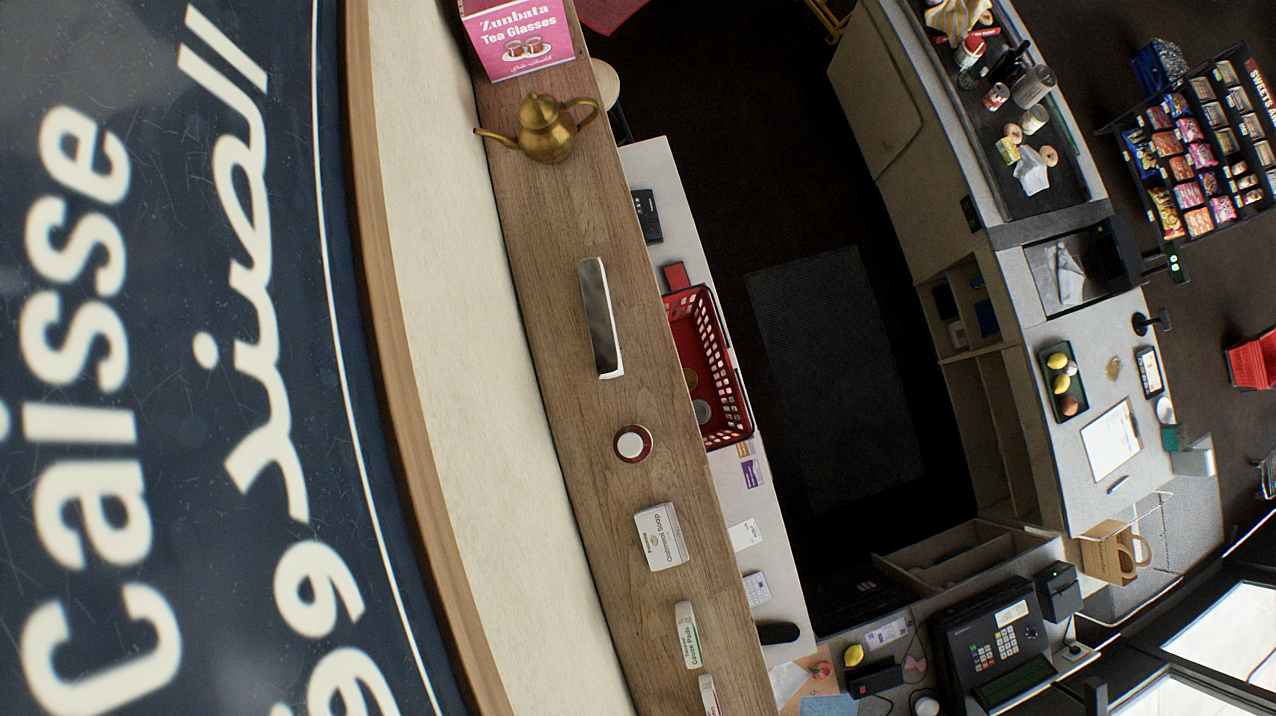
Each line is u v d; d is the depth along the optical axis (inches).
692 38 114.56
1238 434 101.79
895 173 96.41
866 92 94.88
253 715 4.47
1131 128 105.69
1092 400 70.26
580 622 26.35
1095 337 71.45
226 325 6.21
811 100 112.40
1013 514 86.94
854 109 101.97
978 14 75.25
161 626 3.77
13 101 2.76
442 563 10.34
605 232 35.35
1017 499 84.68
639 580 32.66
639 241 35.26
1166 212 99.95
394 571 8.91
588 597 30.03
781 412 104.27
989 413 99.08
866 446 103.05
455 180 26.51
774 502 67.69
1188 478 100.60
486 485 19.48
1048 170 74.86
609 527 33.09
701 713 31.50
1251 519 98.65
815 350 105.42
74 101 3.64
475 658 10.18
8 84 2.66
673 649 32.09
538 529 24.54
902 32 77.90
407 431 10.68
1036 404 71.72
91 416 3.66
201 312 5.73
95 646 2.90
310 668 5.79
